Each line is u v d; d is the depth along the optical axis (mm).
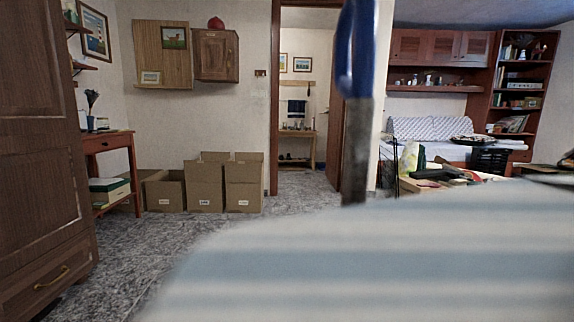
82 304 1051
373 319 65
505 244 106
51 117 946
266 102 2298
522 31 3195
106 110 2007
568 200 167
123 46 2162
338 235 111
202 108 2291
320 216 131
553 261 95
